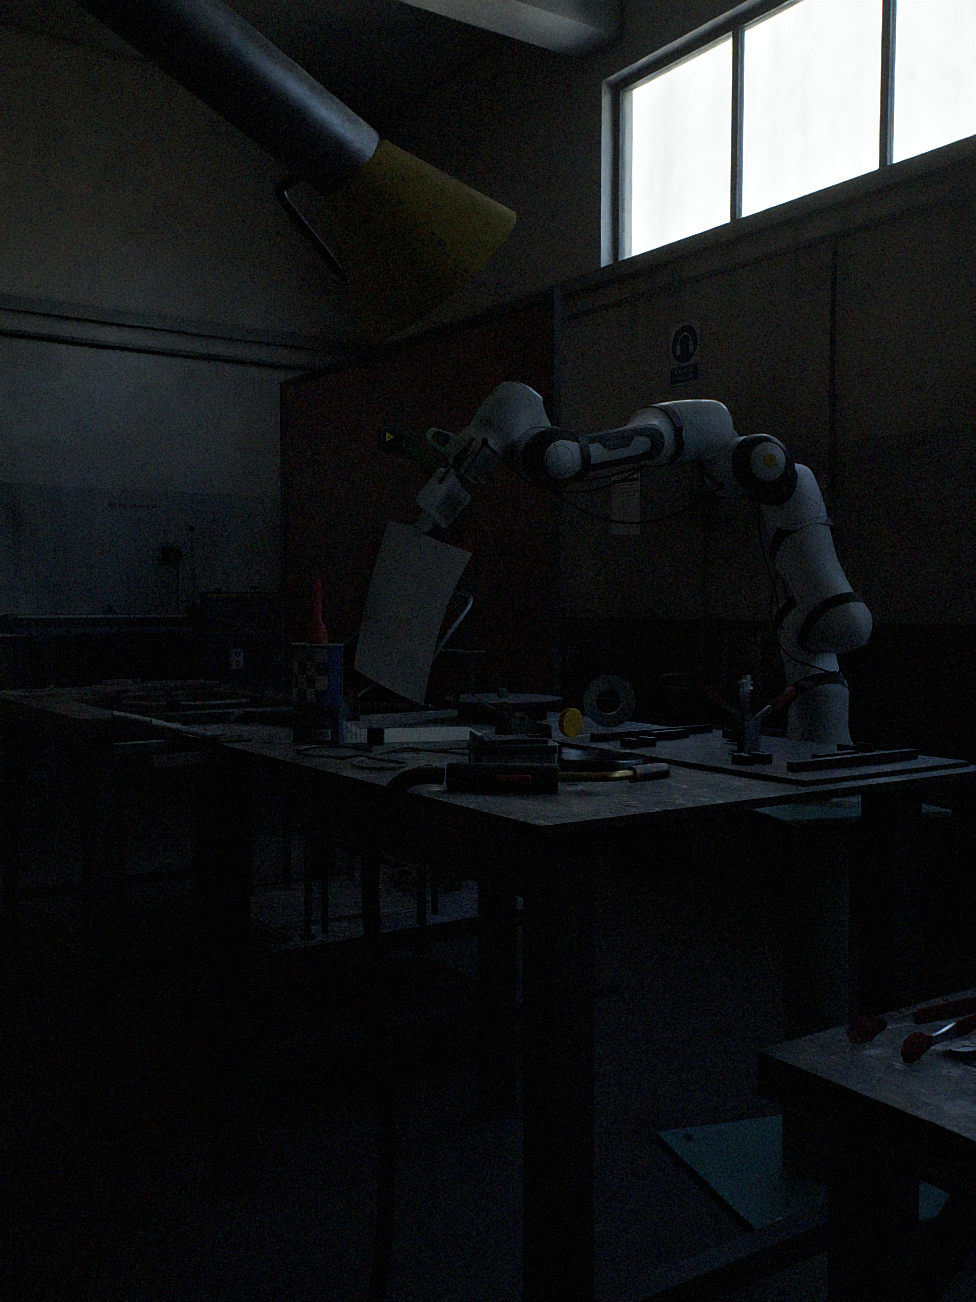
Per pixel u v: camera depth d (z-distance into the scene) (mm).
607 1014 3221
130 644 6978
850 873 4224
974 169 4323
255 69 1650
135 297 6931
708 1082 2772
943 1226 1160
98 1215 2181
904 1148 1129
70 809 6359
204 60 1627
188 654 6843
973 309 4335
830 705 2249
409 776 1510
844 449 4809
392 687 2145
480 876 2599
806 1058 1254
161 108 6983
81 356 6774
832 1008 2269
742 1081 2778
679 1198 2239
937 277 4452
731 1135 2470
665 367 5644
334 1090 2724
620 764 1691
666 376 5640
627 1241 2090
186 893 4542
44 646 6451
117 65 6838
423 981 3110
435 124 7233
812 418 4938
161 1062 2891
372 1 6227
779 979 3522
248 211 7293
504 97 6651
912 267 4538
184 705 3191
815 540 2228
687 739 2013
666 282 5627
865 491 4731
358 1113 2603
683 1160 2364
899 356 4592
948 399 4423
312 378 4375
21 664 6245
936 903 3946
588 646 5404
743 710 1797
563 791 1516
